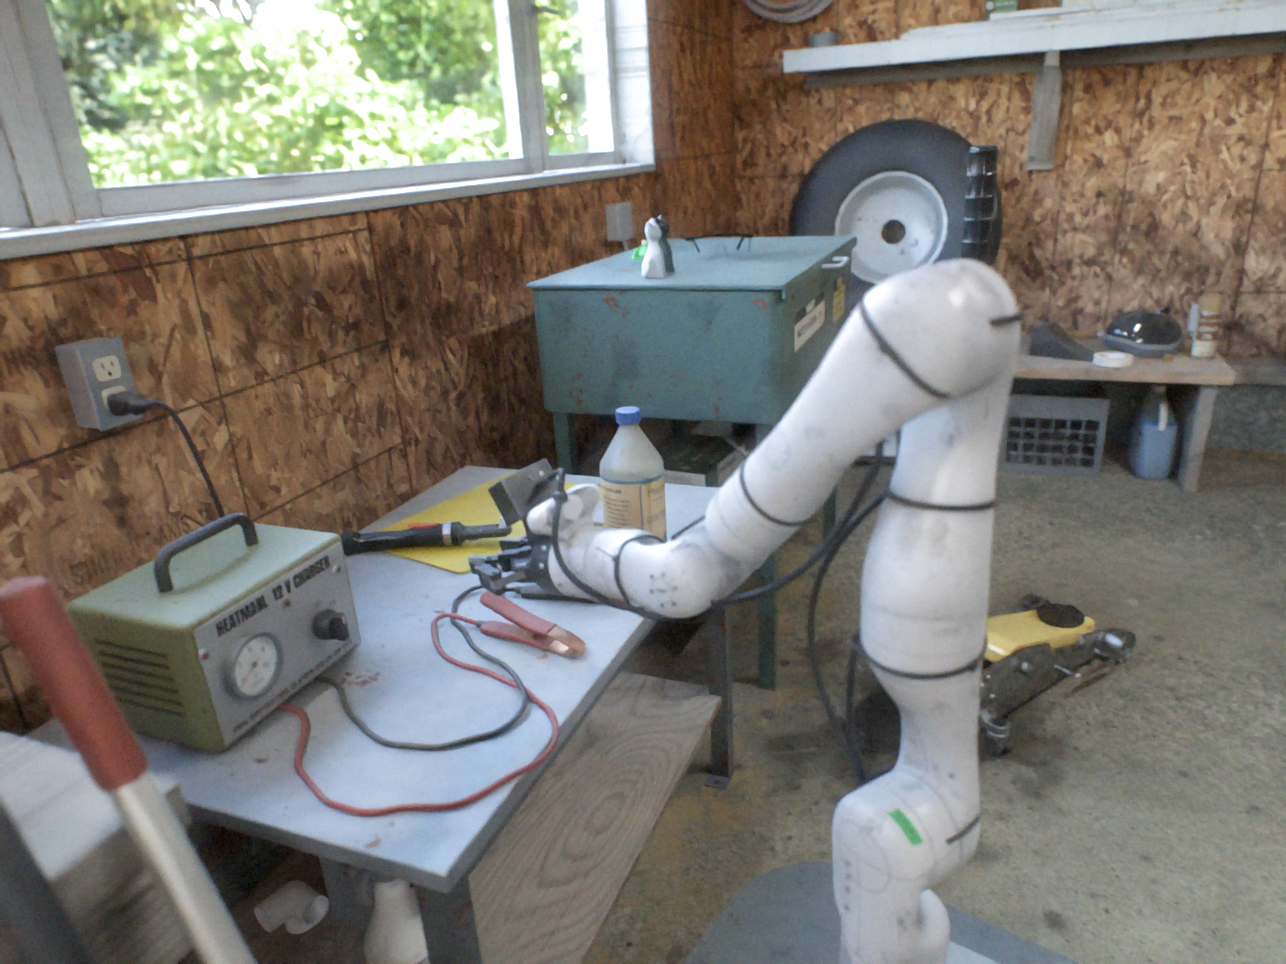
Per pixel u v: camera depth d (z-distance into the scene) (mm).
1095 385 3216
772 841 1555
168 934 586
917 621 638
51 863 512
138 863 553
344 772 887
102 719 515
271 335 1425
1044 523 2718
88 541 1167
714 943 1008
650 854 1542
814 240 2258
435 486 1639
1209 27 2659
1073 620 1992
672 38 2889
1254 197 3026
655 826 1356
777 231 3657
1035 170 3237
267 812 838
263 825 826
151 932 573
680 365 1759
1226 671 1949
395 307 1705
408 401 1768
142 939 568
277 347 1439
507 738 924
